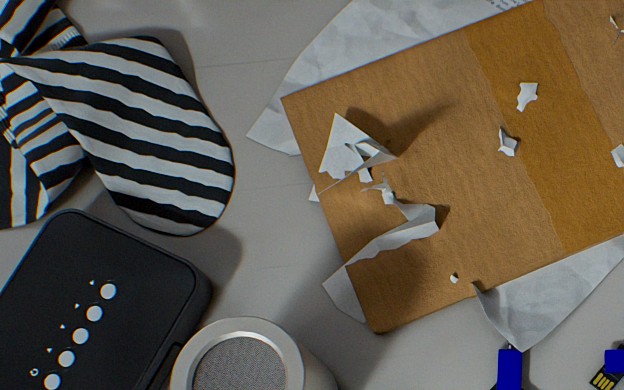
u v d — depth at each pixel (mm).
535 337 444
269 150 478
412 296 452
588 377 445
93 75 469
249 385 383
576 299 454
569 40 488
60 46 491
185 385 381
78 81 467
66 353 430
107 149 471
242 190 473
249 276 461
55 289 438
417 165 470
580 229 460
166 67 481
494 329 452
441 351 449
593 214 462
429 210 460
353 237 460
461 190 466
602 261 460
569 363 447
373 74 484
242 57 493
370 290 453
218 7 501
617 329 451
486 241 459
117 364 429
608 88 480
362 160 465
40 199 468
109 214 470
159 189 470
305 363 385
